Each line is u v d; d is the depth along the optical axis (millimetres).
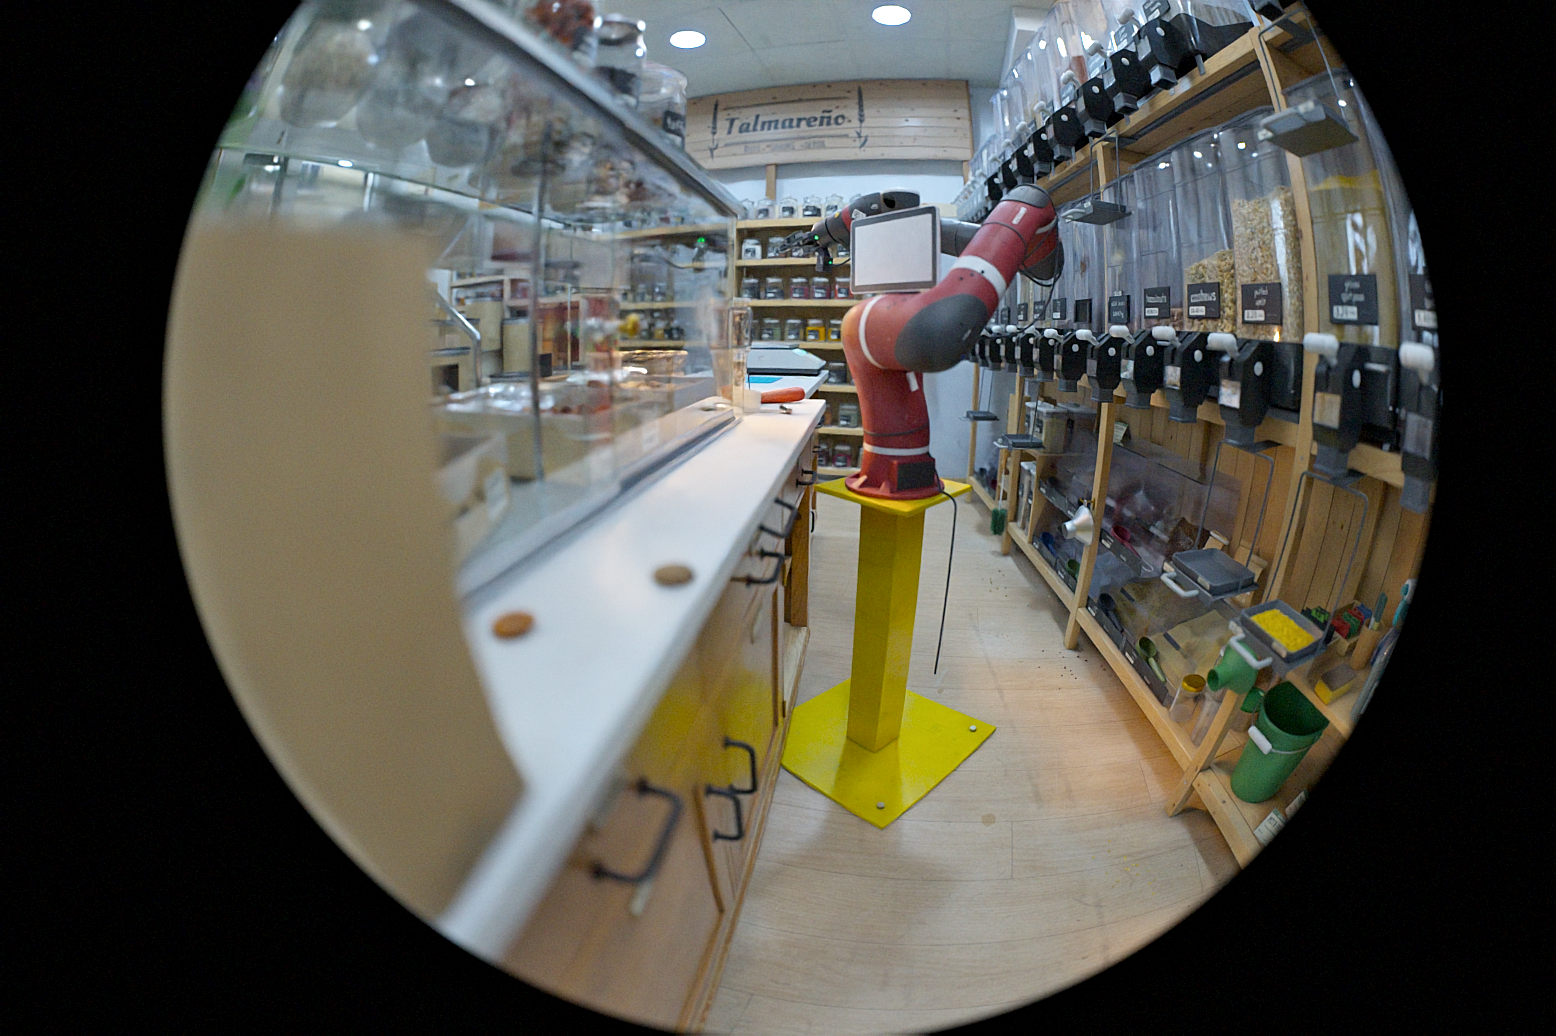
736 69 3190
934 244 979
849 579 2286
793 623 1600
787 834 903
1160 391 1177
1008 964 442
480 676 159
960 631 1810
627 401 893
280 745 51
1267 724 545
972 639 1747
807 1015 373
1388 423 371
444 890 85
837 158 3450
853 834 901
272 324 75
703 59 3002
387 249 117
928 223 986
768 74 3283
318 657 80
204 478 50
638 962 244
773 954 547
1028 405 2321
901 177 3483
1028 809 905
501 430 664
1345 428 439
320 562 90
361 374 111
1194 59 782
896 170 3484
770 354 2398
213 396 54
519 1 1918
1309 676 488
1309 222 552
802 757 1167
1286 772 454
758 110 3536
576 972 149
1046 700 1336
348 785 70
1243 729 753
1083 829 786
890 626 1128
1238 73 682
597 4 2147
